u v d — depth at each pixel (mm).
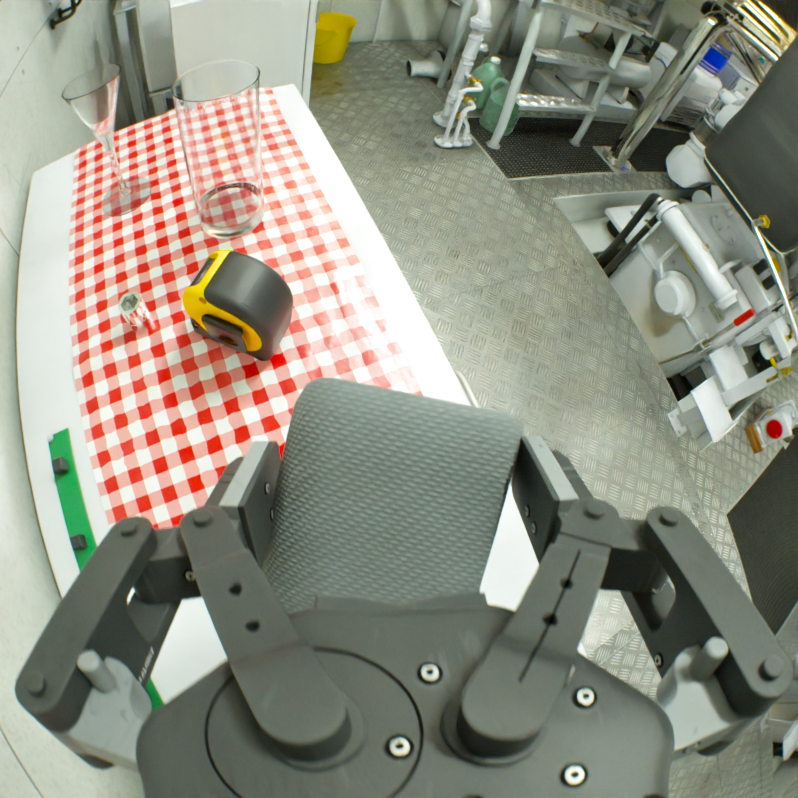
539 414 1407
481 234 1617
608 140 2136
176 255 338
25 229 317
